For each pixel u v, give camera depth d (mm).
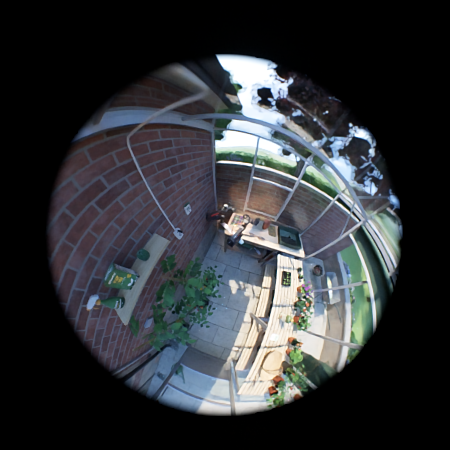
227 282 1645
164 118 166
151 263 404
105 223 183
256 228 1396
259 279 1659
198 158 694
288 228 1298
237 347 804
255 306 1320
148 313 487
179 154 467
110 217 205
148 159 283
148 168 315
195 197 947
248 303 1368
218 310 1297
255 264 1872
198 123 380
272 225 1448
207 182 1079
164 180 473
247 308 1307
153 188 416
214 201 1567
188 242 1108
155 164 345
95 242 139
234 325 1107
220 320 1173
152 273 574
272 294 1179
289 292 829
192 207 964
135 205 336
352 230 307
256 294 1468
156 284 628
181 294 1199
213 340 906
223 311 1286
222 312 1273
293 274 974
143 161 262
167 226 668
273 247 1176
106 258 198
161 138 265
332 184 461
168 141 320
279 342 440
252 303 1362
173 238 792
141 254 363
